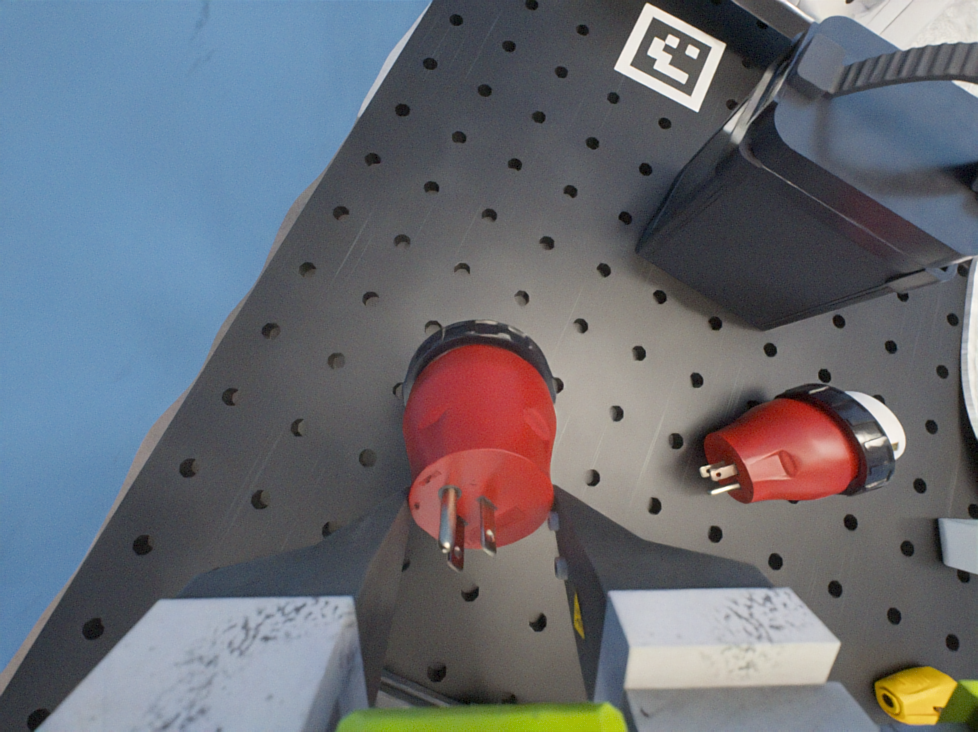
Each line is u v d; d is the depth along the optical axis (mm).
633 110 314
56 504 191
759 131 180
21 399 157
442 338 158
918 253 181
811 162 171
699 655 63
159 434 1001
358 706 74
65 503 196
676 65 326
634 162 306
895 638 266
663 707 62
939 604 273
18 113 117
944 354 309
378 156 283
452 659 233
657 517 261
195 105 173
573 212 292
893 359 303
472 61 304
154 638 63
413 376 164
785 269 231
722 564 82
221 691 55
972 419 293
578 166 299
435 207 280
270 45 190
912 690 245
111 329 177
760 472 222
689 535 261
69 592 216
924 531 281
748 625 66
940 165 178
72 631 214
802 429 219
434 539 243
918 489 292
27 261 138
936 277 184
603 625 75
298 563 83
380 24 270
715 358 285
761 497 227
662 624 66
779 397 260
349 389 252
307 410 247
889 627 267
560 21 320
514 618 240
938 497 287
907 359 304
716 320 295
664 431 272
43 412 169
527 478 116
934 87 186
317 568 81
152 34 146
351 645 70
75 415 184
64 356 162
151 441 996
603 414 269
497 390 130
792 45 195
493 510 121
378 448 248
